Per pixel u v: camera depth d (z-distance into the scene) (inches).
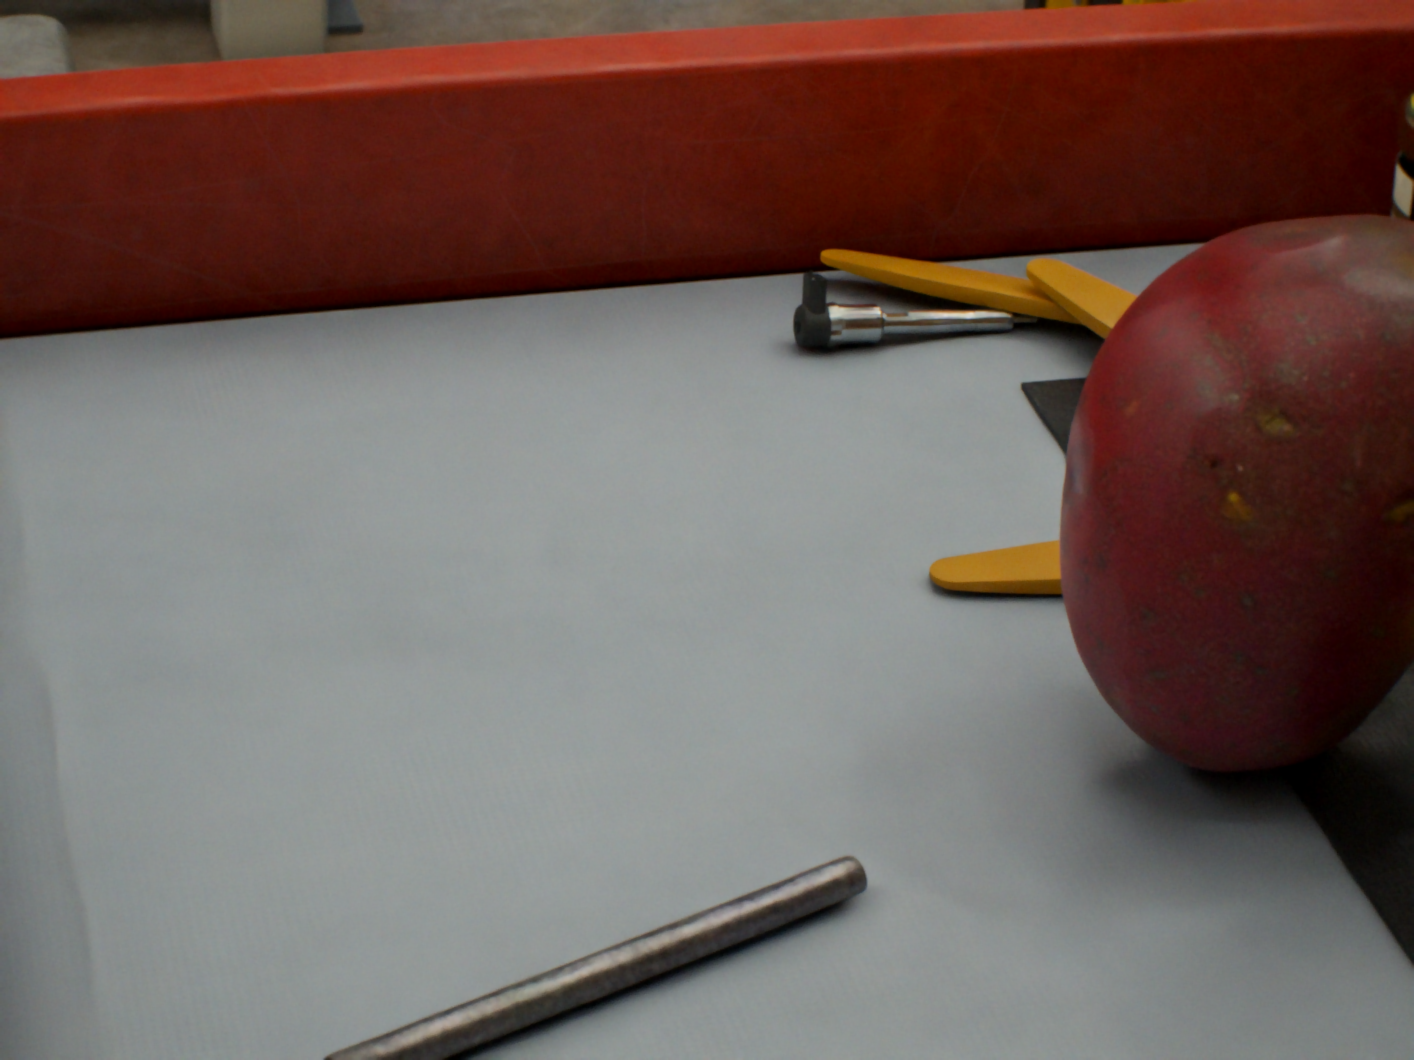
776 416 26.43
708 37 28.49
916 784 21.91
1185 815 21.65
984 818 21.58
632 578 24.18
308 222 27.80
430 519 24.88
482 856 21.10
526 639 23.41
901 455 25.91
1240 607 20.41
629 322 27.86
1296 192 29.78
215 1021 19.55
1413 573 20.46
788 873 21.01
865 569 24.36
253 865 20.95
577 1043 19.46
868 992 19.95
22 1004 19.71
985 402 26.72
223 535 24.60
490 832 21.33
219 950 20.16
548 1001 19.50
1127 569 20.64
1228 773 22.09
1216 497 20.25
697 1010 19.76
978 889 20.89
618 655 23.25
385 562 24.31
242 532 24.65
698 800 21.70
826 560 24.46
